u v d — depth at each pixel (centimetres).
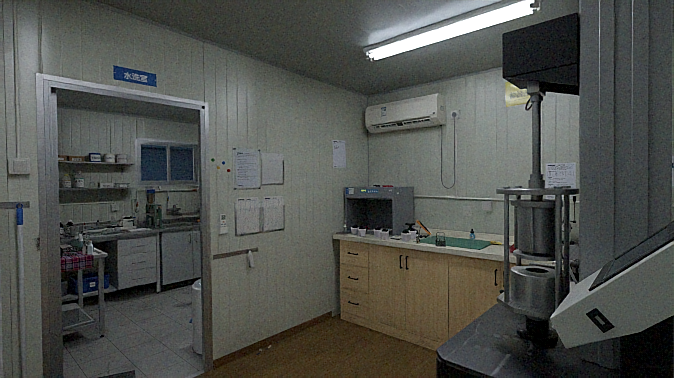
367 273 342.4
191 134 554.1
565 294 75.5
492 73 322.8
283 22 237.8
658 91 57.0
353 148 399.5
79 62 206.0
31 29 189.8
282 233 321.6
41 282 193.0
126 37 224.6
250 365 275.3
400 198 351.1
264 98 306.0
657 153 57.3
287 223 326.0
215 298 271.6
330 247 370.7
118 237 424.5
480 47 276.4
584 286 54.9
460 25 232.8
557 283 68.2
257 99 300.5
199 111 262.7
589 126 63.4
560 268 68.0
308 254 346.5
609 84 61.1
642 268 42.1
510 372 61.0
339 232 371.4
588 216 63.8
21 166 184.0
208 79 266.8
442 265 289.7
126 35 224.6
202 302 268.1
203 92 263.8
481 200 331.8
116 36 220.4
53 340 197.1
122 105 432.7
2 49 181.3
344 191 387.7
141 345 311.7
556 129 289.7
